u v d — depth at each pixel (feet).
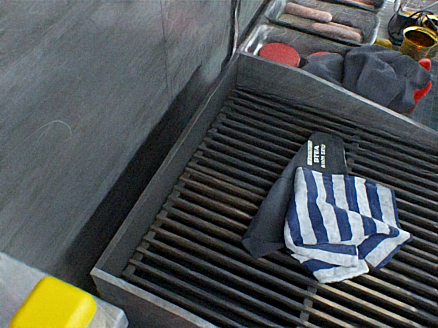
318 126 3.112
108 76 2.109
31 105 1.643
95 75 1.995
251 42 3.691
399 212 2.688
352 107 3.104
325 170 2.833
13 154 1.645
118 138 2.456
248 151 3.002
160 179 2.453
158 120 2.944
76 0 1.676
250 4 4.156
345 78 3.310
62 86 1.786
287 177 2.743
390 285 2.377
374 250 2.478
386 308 2.474
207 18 3.152
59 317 0.987
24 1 1.426
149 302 1.994
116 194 2.710
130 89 2.382
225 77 3.023
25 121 1.643
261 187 2.837
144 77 2.497
